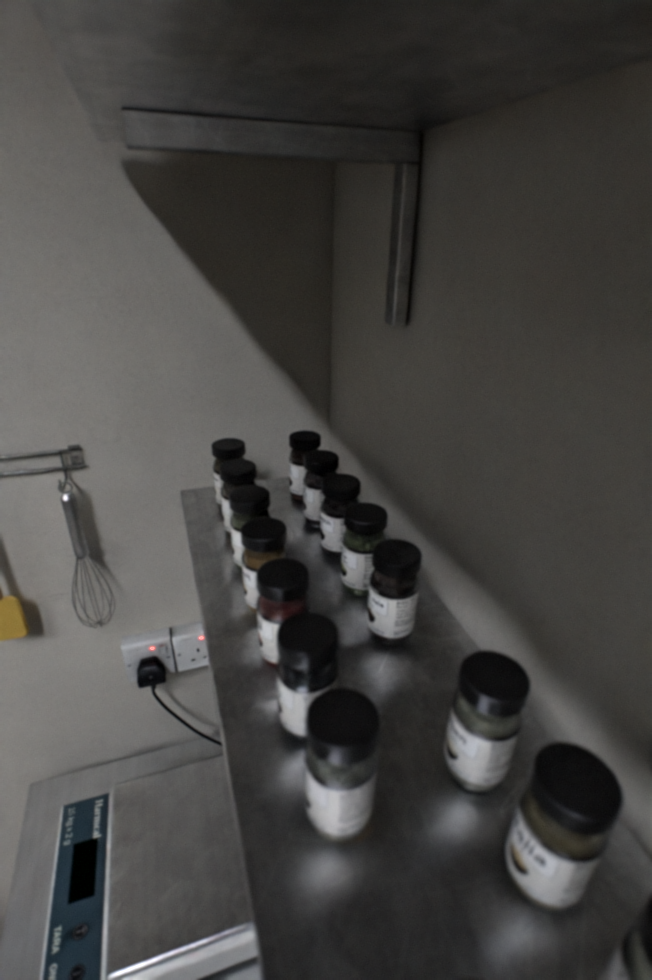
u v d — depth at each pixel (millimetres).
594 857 277
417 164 488
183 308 720
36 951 735
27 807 916
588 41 242
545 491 390
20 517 778
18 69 559
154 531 860
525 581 427
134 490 817
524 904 311
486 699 328
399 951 290
